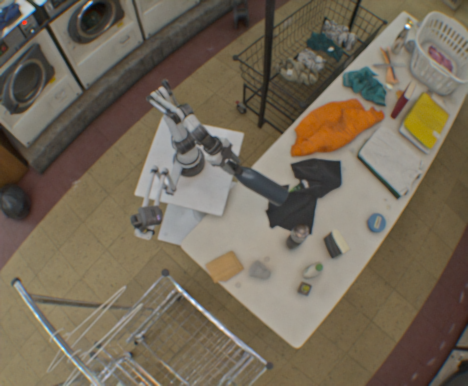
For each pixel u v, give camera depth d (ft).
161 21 9.065
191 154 5.121
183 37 9.806
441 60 6.239
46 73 6.889
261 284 5.200
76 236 8.244
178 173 5.303
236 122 9.236
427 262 8.075
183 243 5.386
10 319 7.483
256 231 5.453
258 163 5.805
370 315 7.692
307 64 8.152
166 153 5.724
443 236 8.287
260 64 9.872
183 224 8.327
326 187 5.608
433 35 6.678
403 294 7.833
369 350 7.420
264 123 8.687
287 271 5.262
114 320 7.627
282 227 5.466
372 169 5.682
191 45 10.112
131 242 8.223
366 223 5.498
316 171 5.680
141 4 7.972
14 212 7.761
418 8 11.172
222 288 7.915
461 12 11.411
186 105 3.812
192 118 3.782
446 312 7.640
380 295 7.840
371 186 5.698
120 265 8.044
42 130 8.212
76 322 7.570
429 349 7.351
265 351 7.461
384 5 11.055
